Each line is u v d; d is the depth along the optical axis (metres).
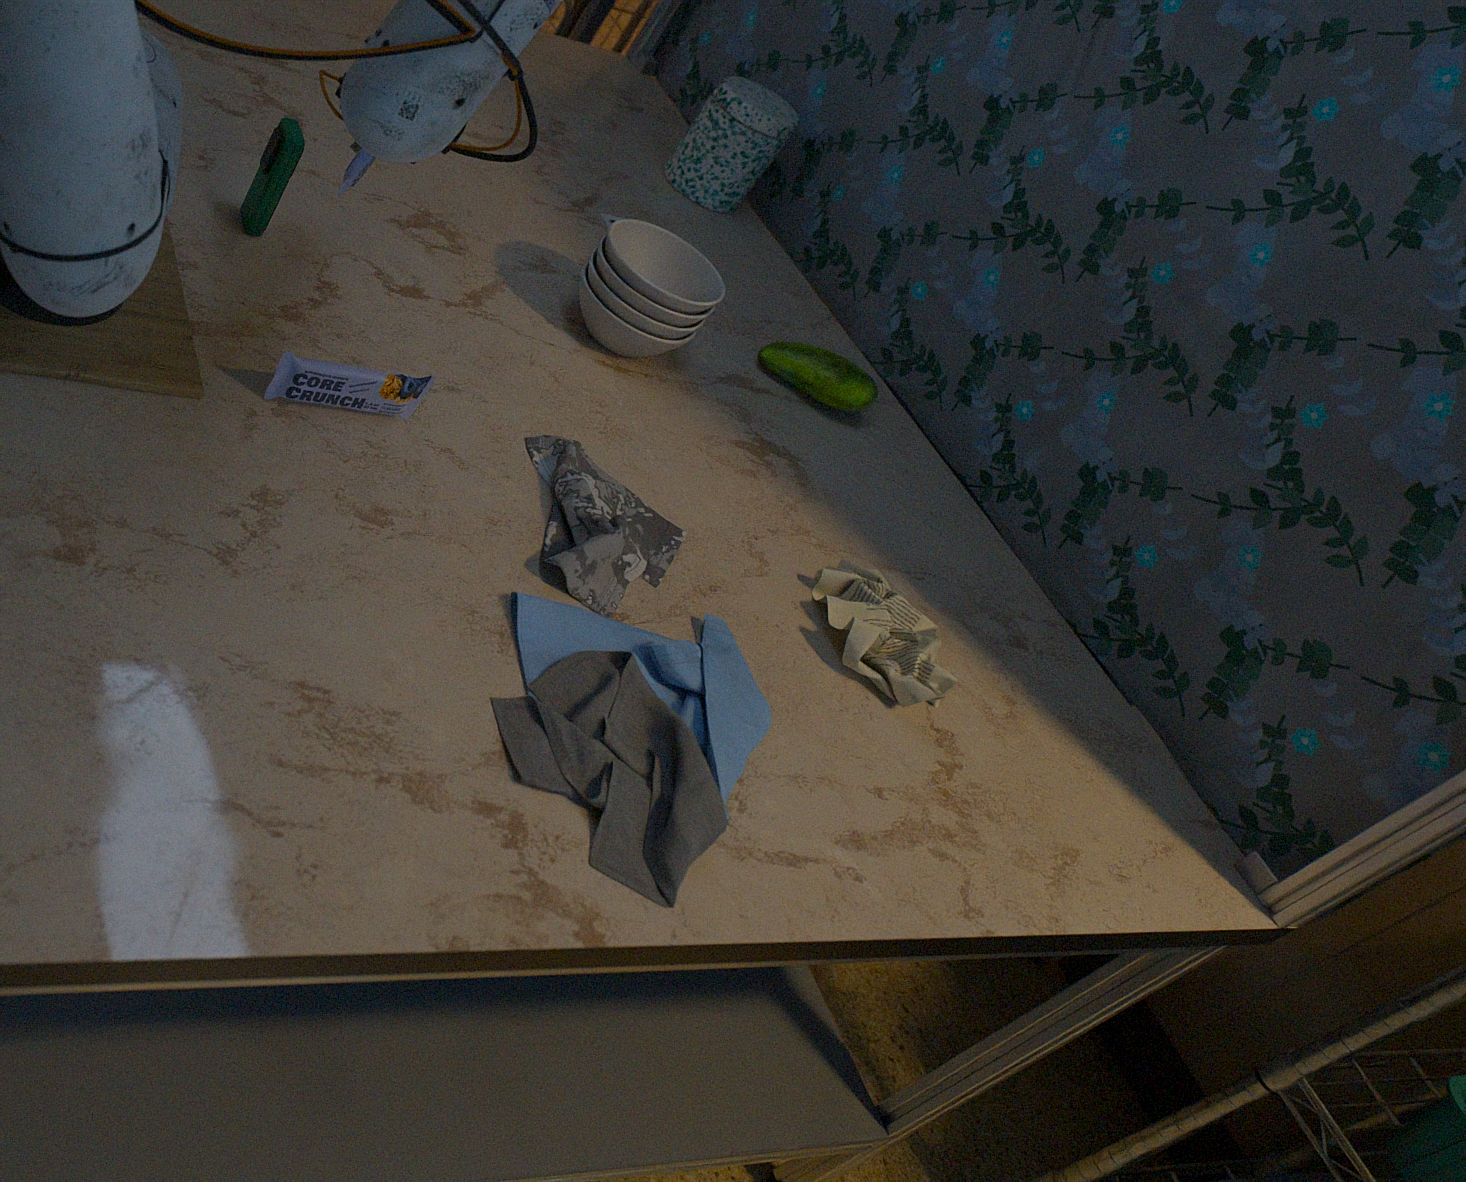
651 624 1.193
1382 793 1.176
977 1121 1.837
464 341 1.434
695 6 2.246
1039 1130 1.864
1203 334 1.381
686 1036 1.504
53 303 0.958
